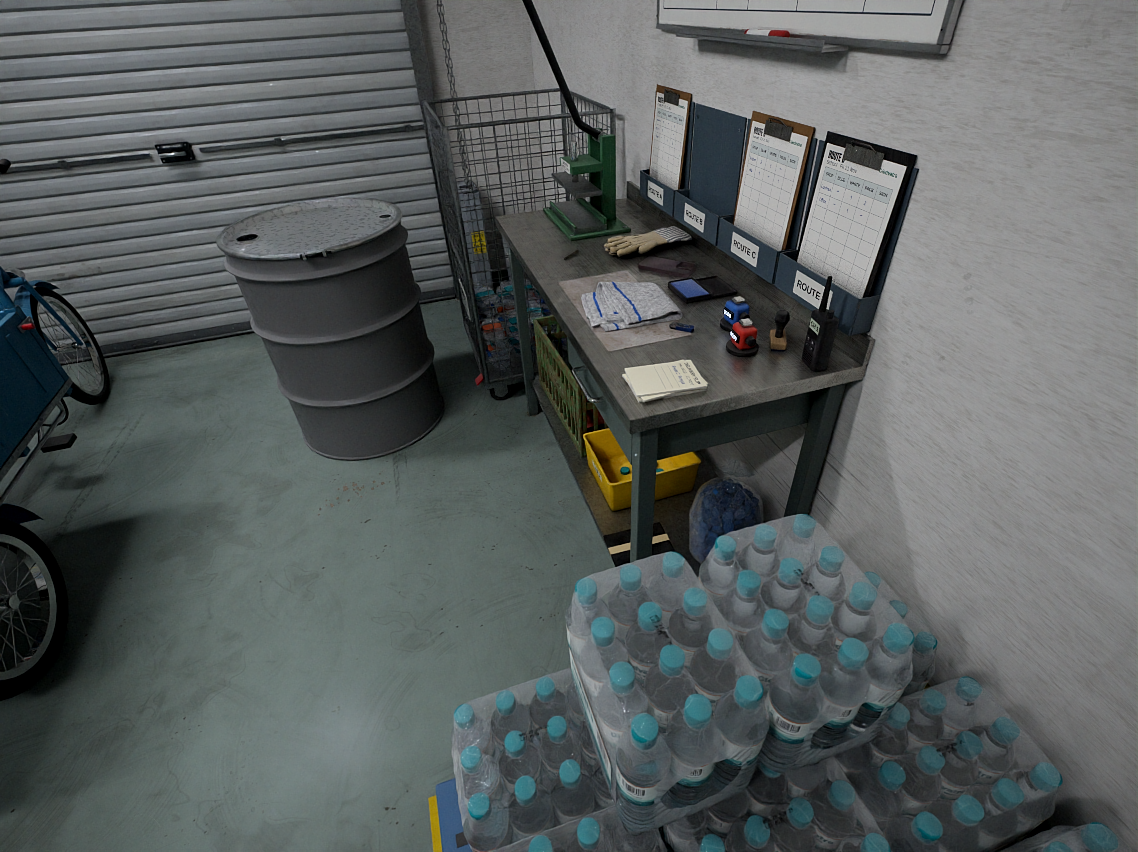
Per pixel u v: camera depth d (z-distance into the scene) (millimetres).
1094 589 824
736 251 1436
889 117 979
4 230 2689
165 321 3131
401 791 1353
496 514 2058
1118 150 683
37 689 1601
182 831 1308
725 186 1502
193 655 1663
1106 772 867
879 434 1169
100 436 2548
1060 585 871
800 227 1262
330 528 2040
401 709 1509
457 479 2216
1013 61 772
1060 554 861
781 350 1211
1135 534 757
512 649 1632
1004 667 1002
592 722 762
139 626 1750
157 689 1585
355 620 1732
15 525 1623
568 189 1807
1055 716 928
